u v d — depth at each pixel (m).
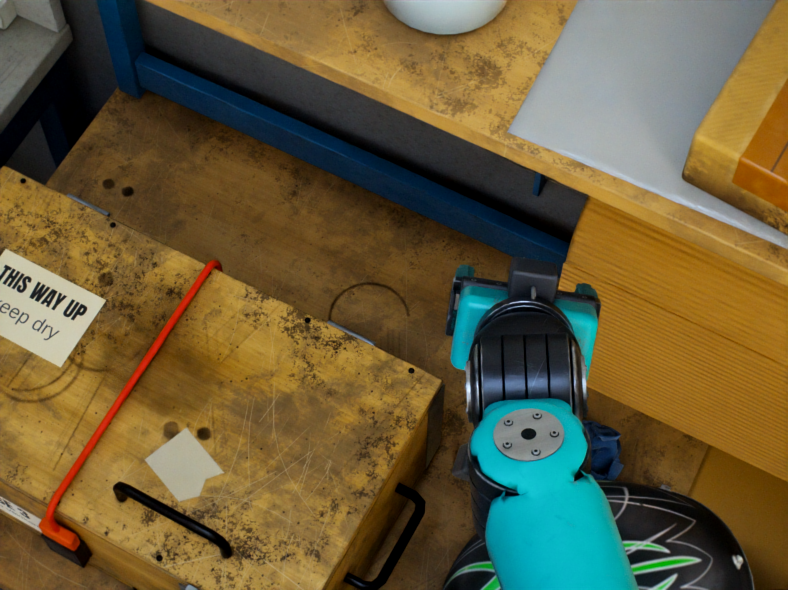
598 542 0.830
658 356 1.238
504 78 1.031
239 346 1.421
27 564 1.512
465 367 0.956
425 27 1.038
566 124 1.013
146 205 1.705
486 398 0.922
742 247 0.970
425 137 1.618
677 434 1.575
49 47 1.759
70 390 1.401
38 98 1.793
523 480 0.850
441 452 1.568
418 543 1.523
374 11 1.057
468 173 1.635
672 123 1.013
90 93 1.935
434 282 1.658
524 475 0.851
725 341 1.163
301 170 1.724
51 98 1.824
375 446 1.375
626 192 0.989
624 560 0.835
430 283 1.657
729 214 0.981
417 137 1.626
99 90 1.915
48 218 1.486
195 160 1.731
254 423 1.386
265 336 1.426
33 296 1.445
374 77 1.031
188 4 1.062
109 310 1.439
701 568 1.251
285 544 1.333
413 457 1.443
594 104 1.020
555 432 0.867
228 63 1.696
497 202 1.655
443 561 1.514
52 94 1.822
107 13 1.636
